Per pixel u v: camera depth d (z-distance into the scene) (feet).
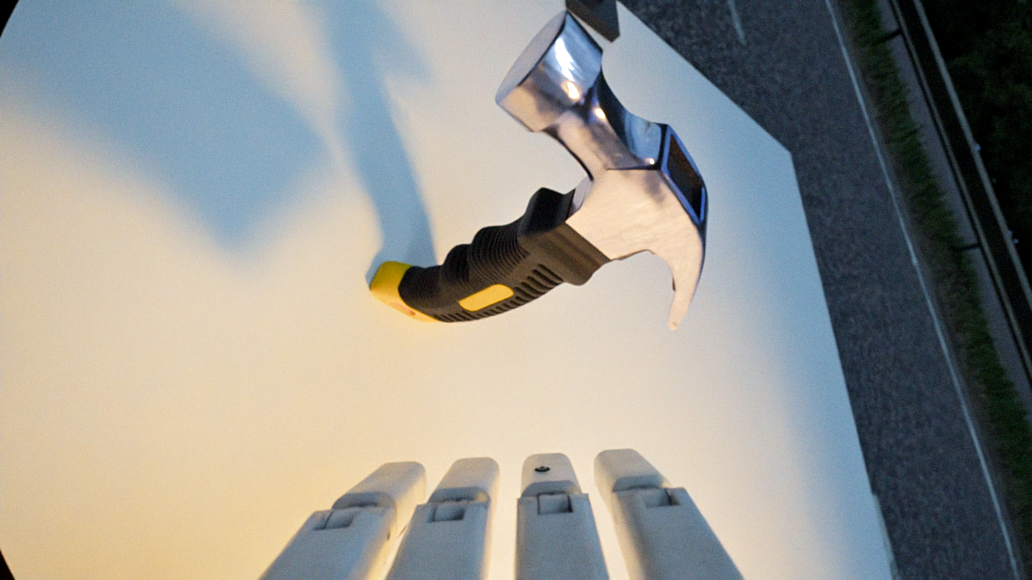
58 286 0.442
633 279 1.098
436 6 0.886
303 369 0.567
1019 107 48.961
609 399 0.931
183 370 0.489
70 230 0.457
